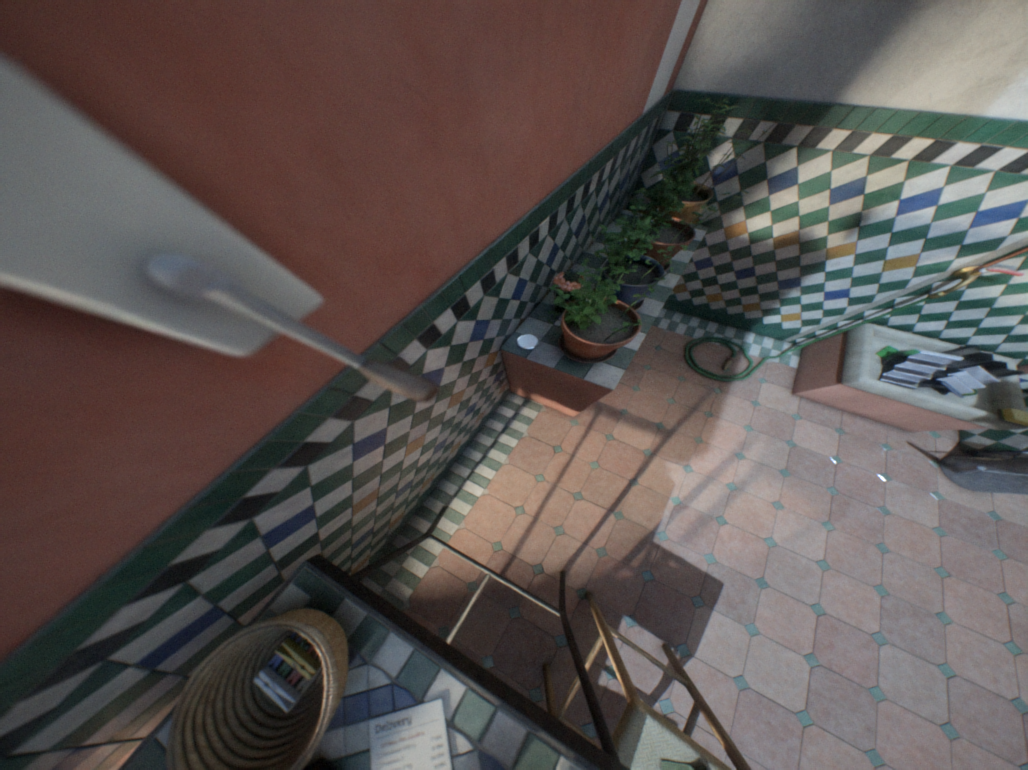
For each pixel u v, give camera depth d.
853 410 1.197
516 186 0.397
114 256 0.100
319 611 0.365
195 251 0.117
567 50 0.326
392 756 0.317
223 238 0.122
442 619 0.914
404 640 0.370
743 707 0.791
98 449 0.175
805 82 0.656
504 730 0.325
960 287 0.843
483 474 1.147
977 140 0.628
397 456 0.590
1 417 0.137
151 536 0.234
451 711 0.334
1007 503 1.028
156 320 0.119
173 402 0.194
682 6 0.518
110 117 0.117
